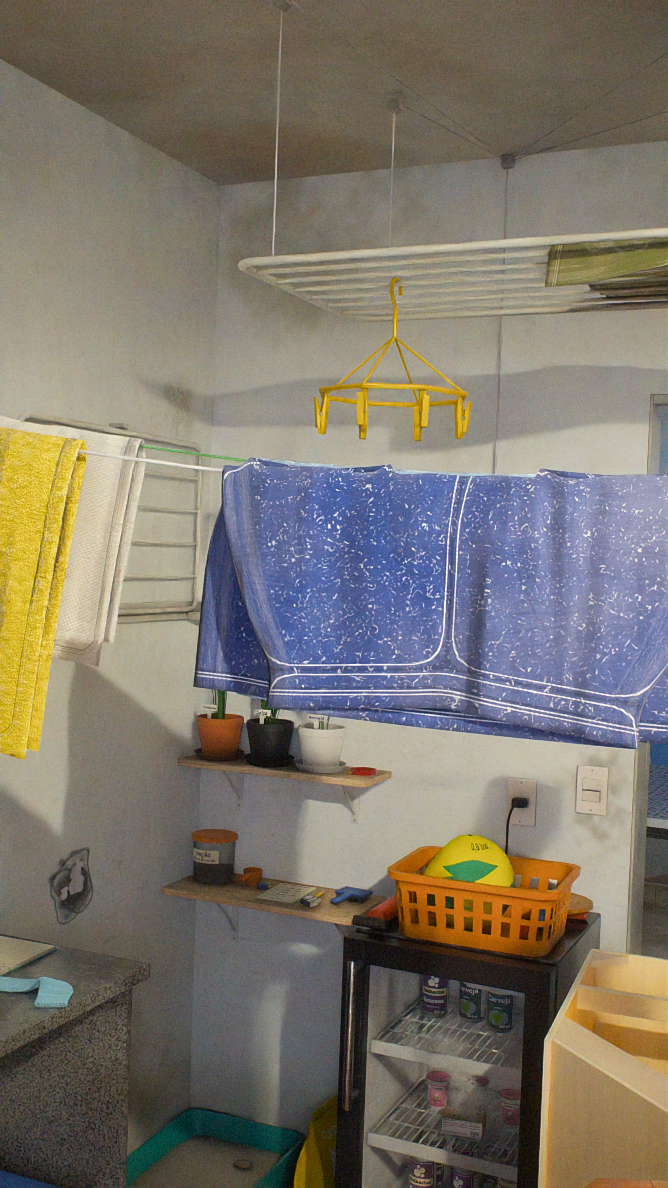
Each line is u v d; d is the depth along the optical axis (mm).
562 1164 2155
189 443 3383
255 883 3419
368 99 2832
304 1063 3462
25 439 1483
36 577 1465
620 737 1171
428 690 1259
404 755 3330
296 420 3452
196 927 3600
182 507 3433
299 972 3466
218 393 3553
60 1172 2522
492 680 1227
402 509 1271
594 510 1193
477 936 2777
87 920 3110
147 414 3254
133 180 3148
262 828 3509
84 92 2853
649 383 3056
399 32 2464
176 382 3376
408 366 3314
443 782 3286
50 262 2860
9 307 2737
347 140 3117
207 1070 3590
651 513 1171
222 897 3291
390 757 3347
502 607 1223
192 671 3522
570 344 3135
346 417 3390
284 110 2922
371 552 1282
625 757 3089
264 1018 3512
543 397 3165
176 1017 3527
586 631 1192
